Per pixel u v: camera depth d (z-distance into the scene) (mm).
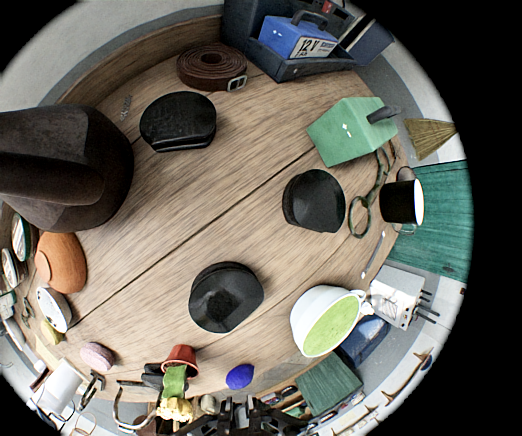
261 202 185
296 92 177
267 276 191
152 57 145
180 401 92
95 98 151
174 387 117
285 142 182
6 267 117
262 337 198
